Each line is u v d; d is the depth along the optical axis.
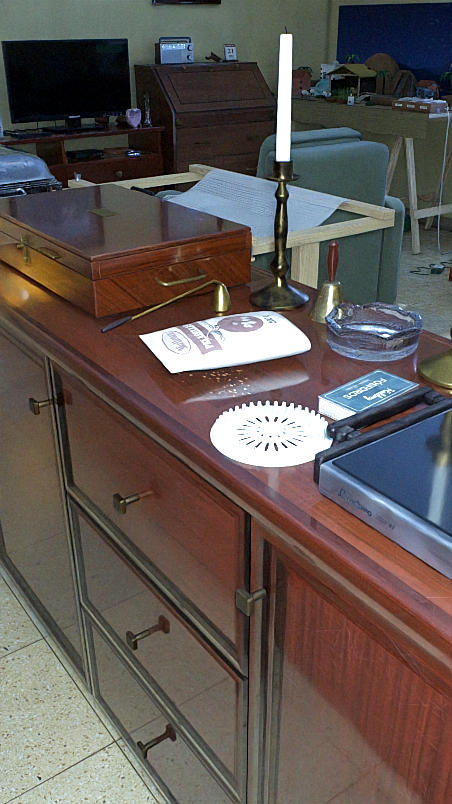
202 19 4.627
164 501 0.887
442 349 0.983
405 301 3.609
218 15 4.681
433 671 0.561
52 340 1.017
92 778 1.316
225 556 0.798
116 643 1.176
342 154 2.630
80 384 0.990
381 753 0.666
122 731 1.299
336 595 0.647
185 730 1.031
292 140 2.613
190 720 1.020
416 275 3.987
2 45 3.799
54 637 1.502
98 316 1.081
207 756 0.991
